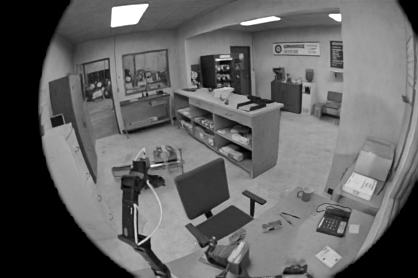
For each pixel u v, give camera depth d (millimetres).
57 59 1774
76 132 1852
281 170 2691
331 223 798
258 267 623
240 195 2204
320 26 4405
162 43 4585
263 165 2631
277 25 5032
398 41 997
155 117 4567
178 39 4651
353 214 838
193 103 3562
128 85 16571
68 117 1733
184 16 3388
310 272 514
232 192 2272
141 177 566
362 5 1196
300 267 529
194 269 606
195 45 5246
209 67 5095
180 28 4441
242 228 871
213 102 2914
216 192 1330
